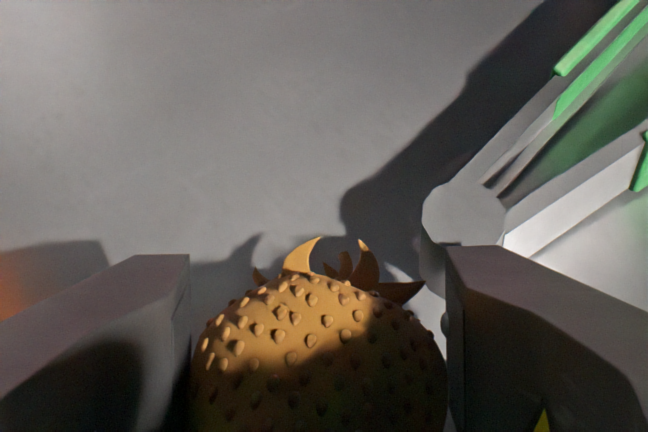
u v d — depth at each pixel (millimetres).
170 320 119
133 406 112
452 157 182
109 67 200
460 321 124
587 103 192
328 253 166
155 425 115
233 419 116
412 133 186
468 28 209
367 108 191
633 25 195
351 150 183
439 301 159
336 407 116
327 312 129
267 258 165
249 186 177
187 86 196
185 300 131
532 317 110
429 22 210
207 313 157
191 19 211
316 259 165
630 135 164
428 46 205
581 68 175
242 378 121
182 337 127
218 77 198
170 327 119
